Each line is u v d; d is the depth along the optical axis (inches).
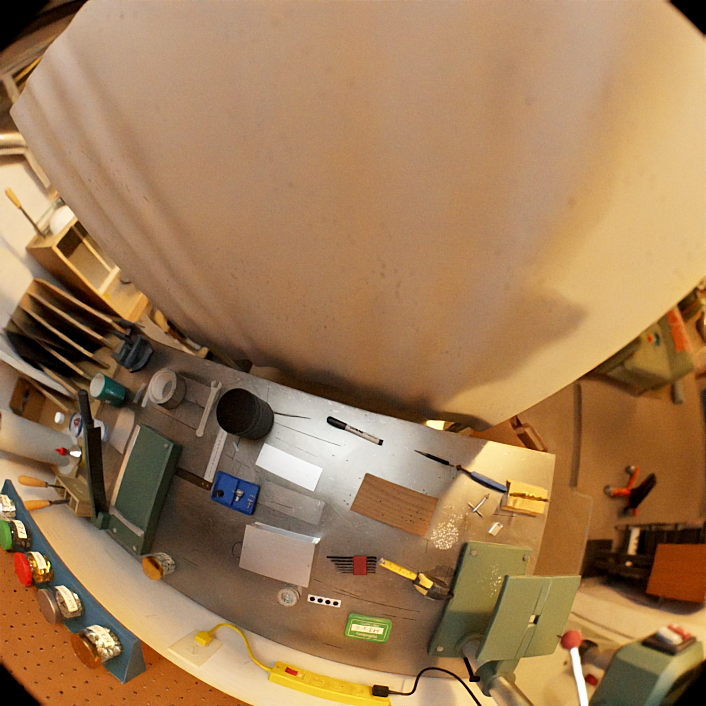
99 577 11.71
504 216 7.96
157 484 19.87
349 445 23.62
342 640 15.62
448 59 4.03
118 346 24.33
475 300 12.22
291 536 20.04
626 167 4.24
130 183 10.30
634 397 56.89
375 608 17.11
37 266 24.10
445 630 14.96
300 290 16.37
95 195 11.04
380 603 17.32
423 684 12.46
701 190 2.82
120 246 17.16
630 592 26.72
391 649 15.06
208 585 17.47
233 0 2.71
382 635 15.30
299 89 5.59
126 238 15.05
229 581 17.87
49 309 25.28
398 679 13.19
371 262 12.52
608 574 36.60
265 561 17.31
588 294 8.94
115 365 27.52
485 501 20.91
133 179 10.13
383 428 24.22
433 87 4.90
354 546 19.74
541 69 3.35
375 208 9.73
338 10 3.27
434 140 6.38
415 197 8.53
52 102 4.04
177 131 7.42
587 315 9.82
